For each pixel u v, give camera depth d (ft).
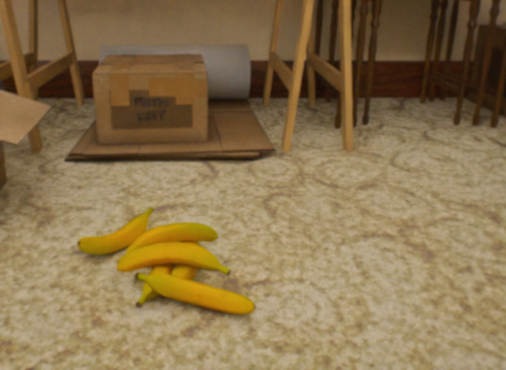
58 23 5.915
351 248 2.812
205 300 2.249
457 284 2.490
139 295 2.392
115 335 2.128
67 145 4.463
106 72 3.998
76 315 2.250
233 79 6.114
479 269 2.618
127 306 2.313
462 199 3.432
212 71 6.076
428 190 3.572
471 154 4.292
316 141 4.604
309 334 2.140
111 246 2.675
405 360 1.998
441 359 2.004
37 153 4.262
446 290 2.442
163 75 4.037
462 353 2.037
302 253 2.759
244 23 5.975
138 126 4.147
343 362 1.986
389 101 6.067
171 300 2.357
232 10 5.925
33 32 5.504
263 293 2.412
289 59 6.124
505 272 2.593
